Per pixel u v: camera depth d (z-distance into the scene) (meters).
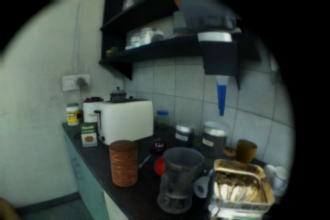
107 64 1.131
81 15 0.810
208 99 0.673
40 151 0.994
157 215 0.299
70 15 0.756
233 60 0.154
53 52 0.822
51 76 0.887
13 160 0.843
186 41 0.429
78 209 1.198
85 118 0.897
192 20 0.161
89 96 1.135
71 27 0.816
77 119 0.975
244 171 0.241
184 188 0.285
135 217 0.295
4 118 0.725
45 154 1.029
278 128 0.380
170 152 0.328
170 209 0.303
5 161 0.791
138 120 0.659
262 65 0.372
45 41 0.742
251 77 0.443
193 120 0.785
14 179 0.868
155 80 0.954
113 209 0.447
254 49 0.281
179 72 0.777
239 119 0.552
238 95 0.528
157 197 0.358
